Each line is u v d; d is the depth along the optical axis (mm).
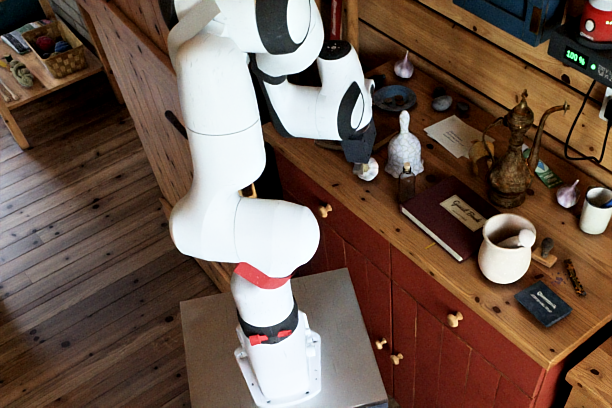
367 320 1907
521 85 1558
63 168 2935
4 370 2329
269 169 2690
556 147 1584
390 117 1675
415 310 1617
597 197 1417
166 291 2517
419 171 1549
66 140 3046
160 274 2565
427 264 1396
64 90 3267
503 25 1380
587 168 1546
